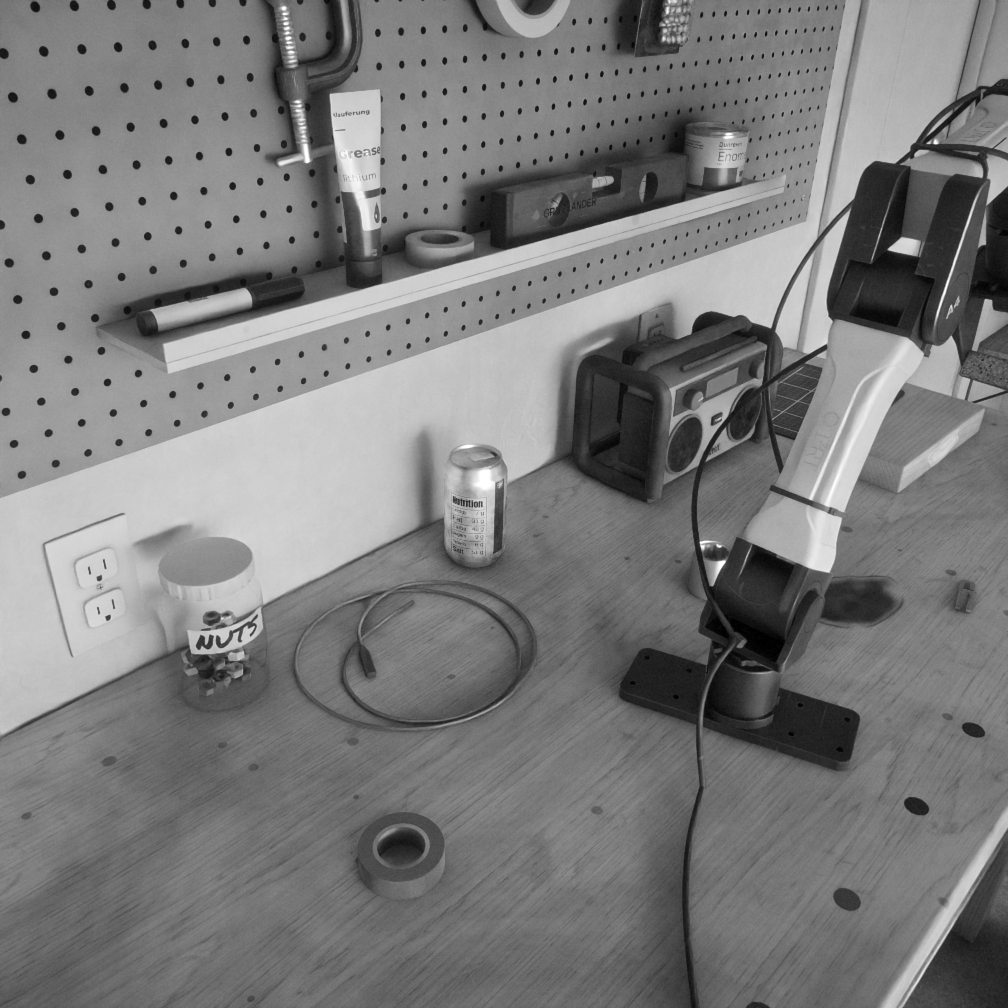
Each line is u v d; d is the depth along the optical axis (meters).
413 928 0.662
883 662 0.922
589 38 0.991
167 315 0.703
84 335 0.712
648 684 0.870
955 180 0.721
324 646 0.921
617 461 1.263
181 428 0.802
